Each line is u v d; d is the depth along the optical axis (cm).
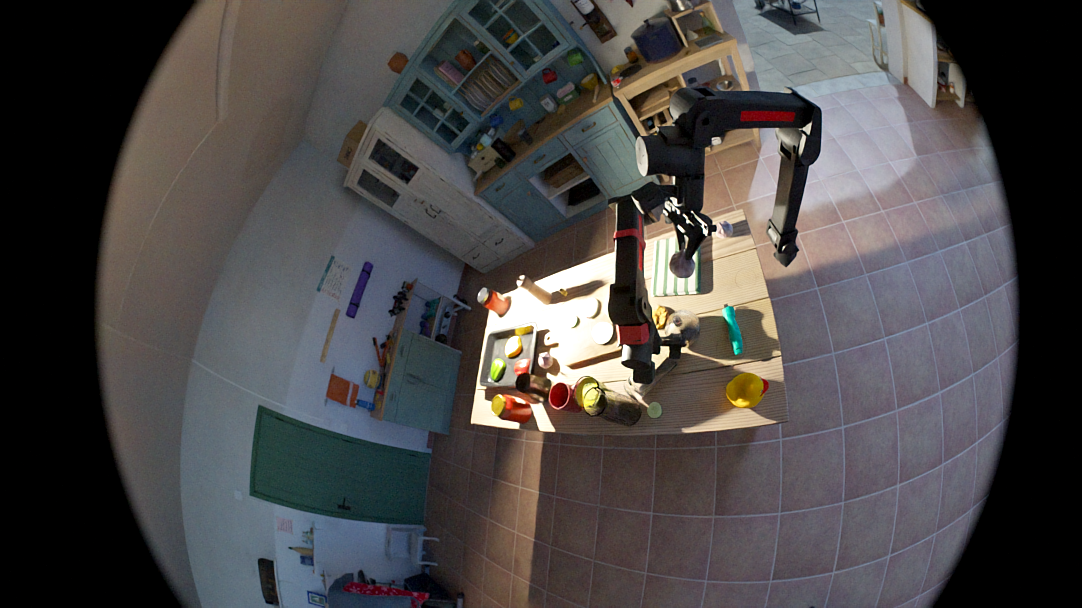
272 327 172.5
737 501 102.5
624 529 133.3
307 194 210.9
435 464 276.1
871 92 79.5
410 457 267.3
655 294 83.0
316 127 191.5
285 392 173.5
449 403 283.2
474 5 107.0
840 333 93.4
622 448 156.3
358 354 246.4
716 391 62.3
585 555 139.3
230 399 121.9
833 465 75.6
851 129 99.4
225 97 40.2
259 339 159.1
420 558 233.0
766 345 57.1
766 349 56.8
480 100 179.8
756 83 141.2
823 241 110.9
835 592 41.3
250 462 123.5
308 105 162.1
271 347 169.0
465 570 190.3
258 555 89.7
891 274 74.1
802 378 102.7
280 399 167.6
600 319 93.3
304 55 96.0
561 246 266.1
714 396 62.2
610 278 99.2
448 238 291.0
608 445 162.8
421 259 330.2
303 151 202.6
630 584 114.5
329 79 148.5
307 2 52.3
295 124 159.6
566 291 110.2
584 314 97.3
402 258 308.1
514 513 185.7
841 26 91.1
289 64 86.0
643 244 55.0
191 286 77.3
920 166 51.7
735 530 96.2
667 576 105.4
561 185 236.9
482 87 178.0
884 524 39.5
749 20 198.2
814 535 67.1
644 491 136.6
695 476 122.4
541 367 105.4
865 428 69.1
